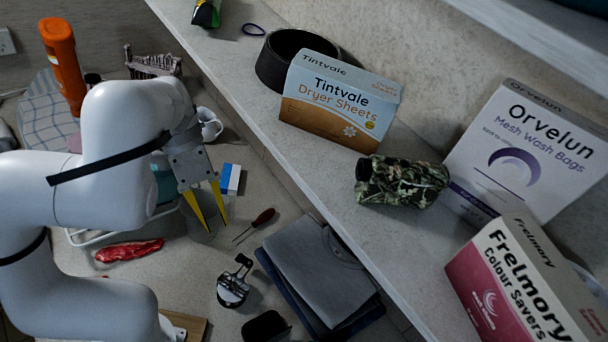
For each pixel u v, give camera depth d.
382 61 0.635
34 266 0.424
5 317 1.450
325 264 0.818
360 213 0.475
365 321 0.811
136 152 0.360
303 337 0.777
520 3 0.235
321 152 0.540
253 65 0.661
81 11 1.059
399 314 0.811
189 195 0.674
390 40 0.608
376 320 0.812
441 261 0.450
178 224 0.897
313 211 0.964
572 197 0.403
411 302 0.403
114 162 0.354
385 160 0.445
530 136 0.401
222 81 0.607
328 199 0.480
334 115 0.526
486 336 0.382
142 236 0.855
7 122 0.998
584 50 0.205
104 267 0.787
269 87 0.621
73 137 0.894
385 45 0.619
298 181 0.503
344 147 0.559
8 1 0.941
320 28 0.733
